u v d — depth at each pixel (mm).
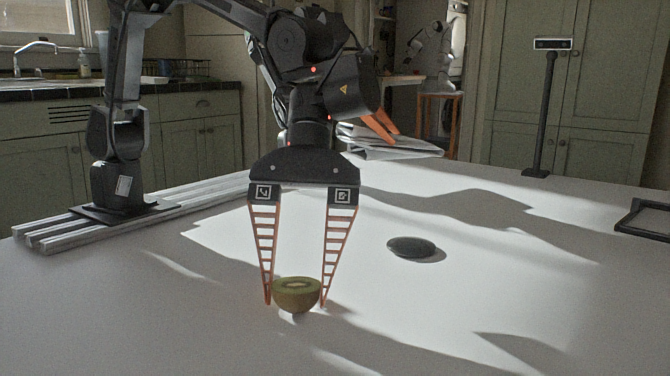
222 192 982
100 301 580
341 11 3648
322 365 469
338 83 569
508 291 626
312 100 590
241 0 591
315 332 524
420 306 584
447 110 5514
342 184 584
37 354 477
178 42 3328
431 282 647
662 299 614
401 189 1103
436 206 981
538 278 666
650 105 2373
